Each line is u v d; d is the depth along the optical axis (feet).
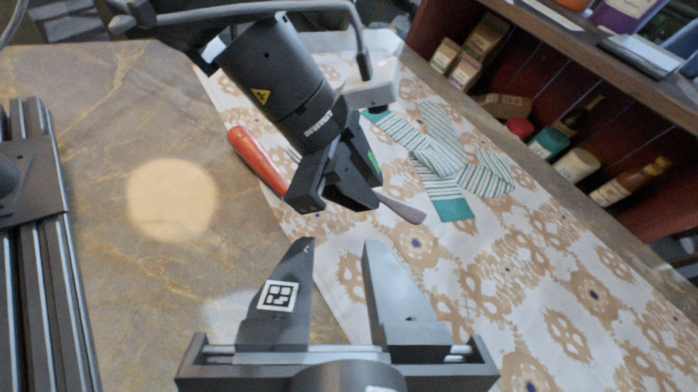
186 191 1.218
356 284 1.151
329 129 0.663
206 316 0.955
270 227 1.214
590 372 1.173
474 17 3.729
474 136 2.054
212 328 0.938
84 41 5.052
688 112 1.784
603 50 2.132
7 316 0.756
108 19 4.467
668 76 2.145
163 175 1.237
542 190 1.861
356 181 0.788
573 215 1.786
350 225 1.319
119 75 1.539
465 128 2.090
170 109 1.481
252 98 0.603
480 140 2.042
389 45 2.652
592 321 1.330
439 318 1.151
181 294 0.976
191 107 1.528
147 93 1.510
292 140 0.683
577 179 2.931
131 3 0.430
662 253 5.491
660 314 1.462
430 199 1.552
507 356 1.127
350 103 0.595
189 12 0.461
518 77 3.892
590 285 1.463
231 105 1.612
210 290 1.006
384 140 1.766
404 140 1.805
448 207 1.536
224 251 1.102
